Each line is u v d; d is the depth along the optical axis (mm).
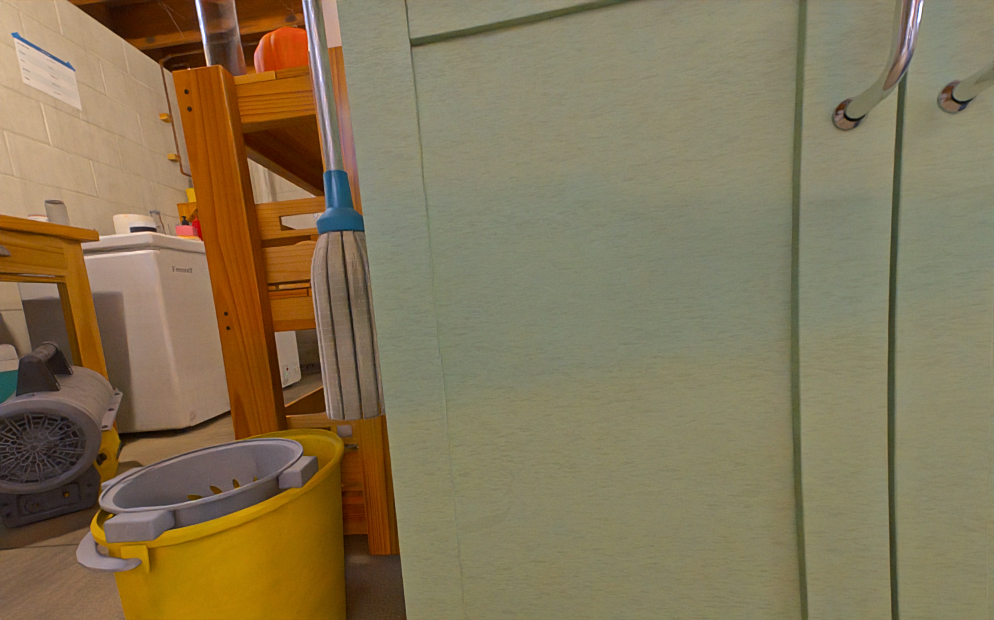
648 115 341
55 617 779
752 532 370
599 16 337
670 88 337
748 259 344
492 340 377
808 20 315
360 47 354
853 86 316
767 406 356
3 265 1431
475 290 374
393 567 794
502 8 338
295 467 526
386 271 373
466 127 358
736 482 366
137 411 1897
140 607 471
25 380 1166
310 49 541
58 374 1348
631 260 355
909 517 346
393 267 372
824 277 333
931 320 328
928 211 320
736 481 366
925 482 342
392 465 395
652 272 354
